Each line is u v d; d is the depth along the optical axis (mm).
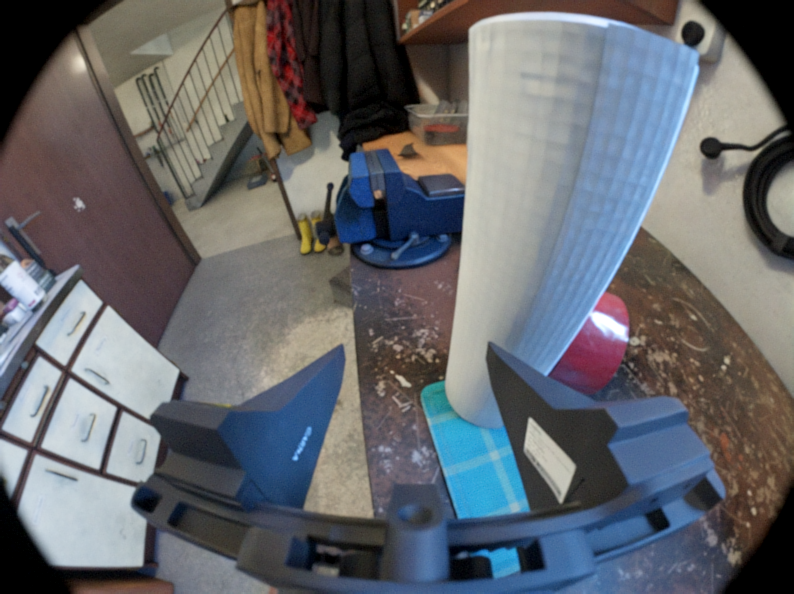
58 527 267
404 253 384
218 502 50
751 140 155
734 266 244
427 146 906
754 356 199
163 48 1692
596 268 77
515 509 169
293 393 82
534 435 76
